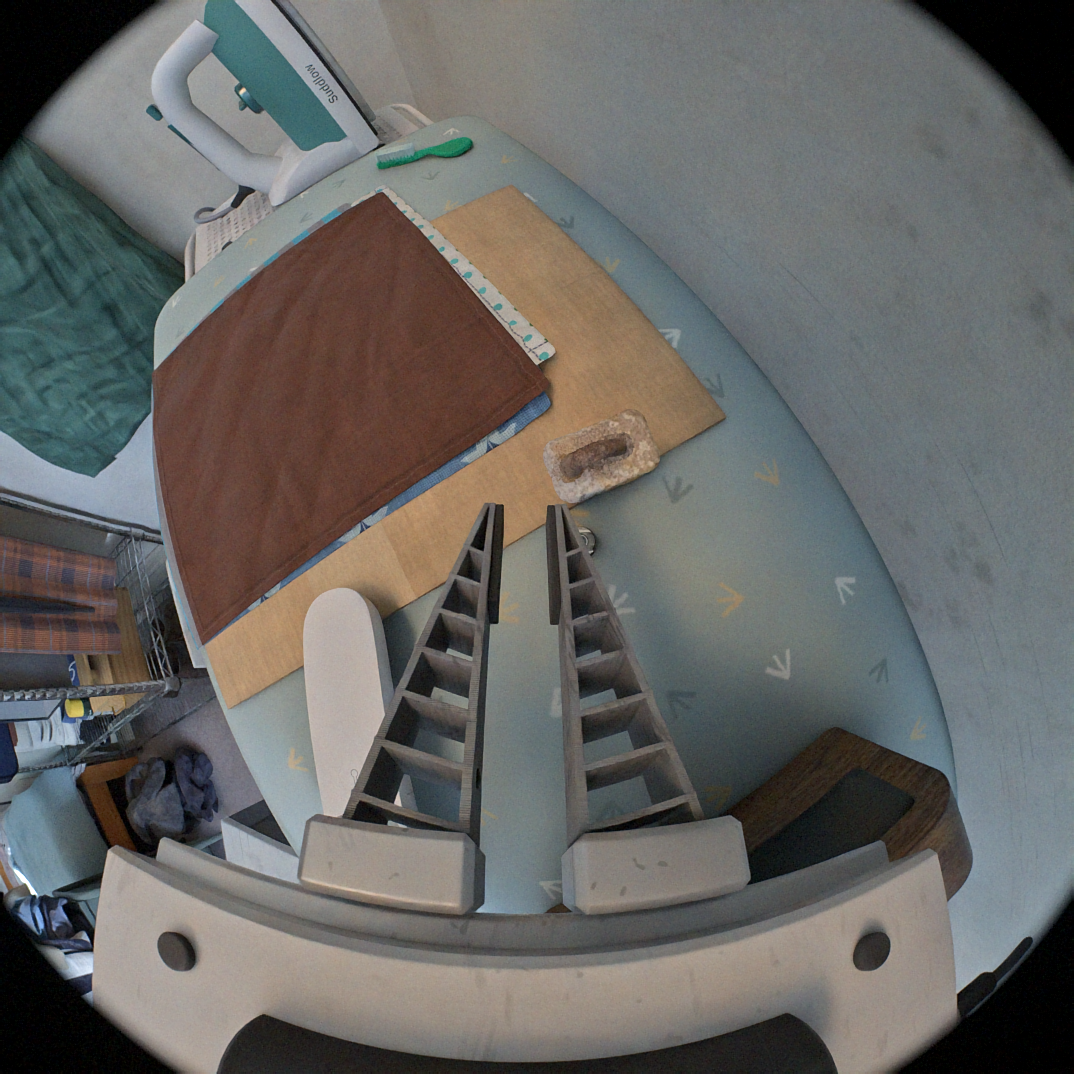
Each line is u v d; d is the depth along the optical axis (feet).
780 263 0.533
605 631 0.284
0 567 1.137
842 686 0.514
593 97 0.583
